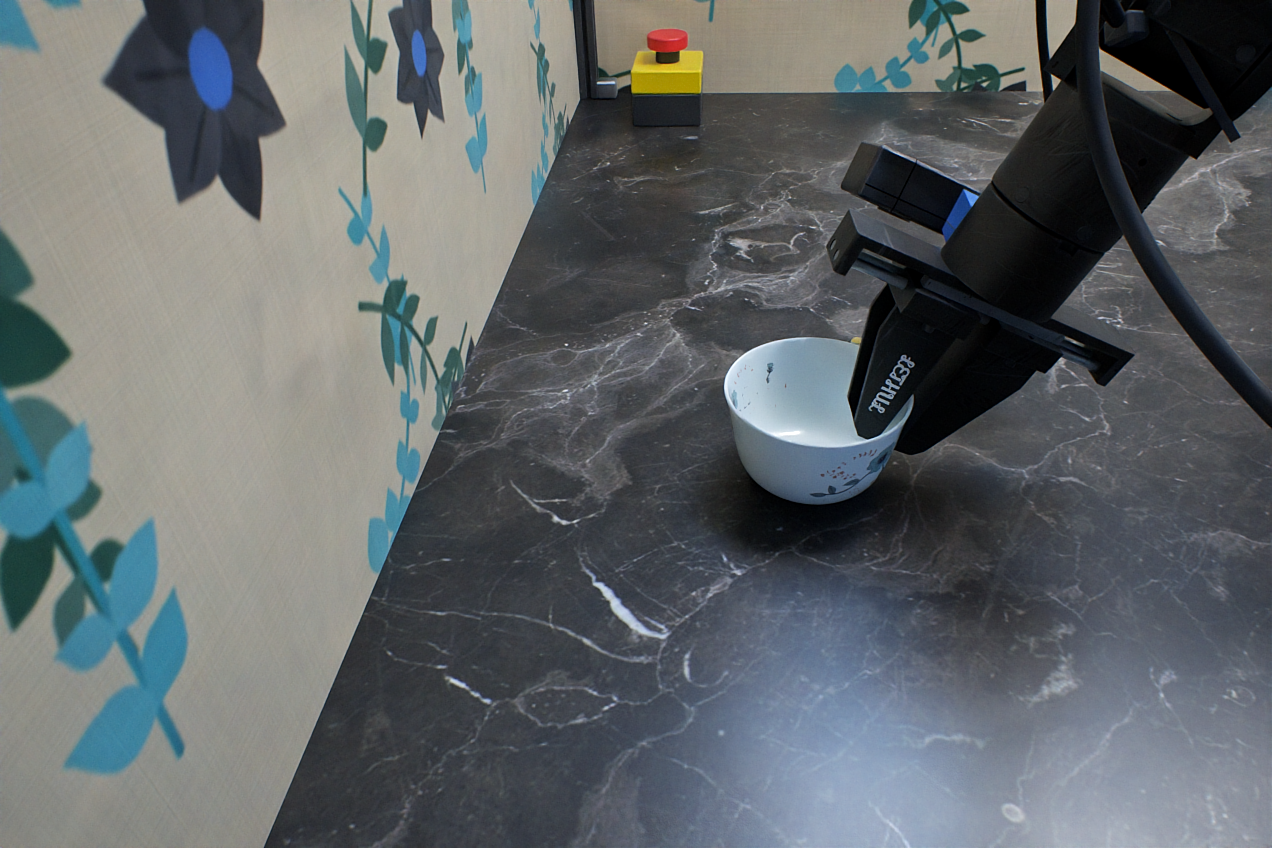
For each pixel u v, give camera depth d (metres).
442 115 0.493
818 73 0.933
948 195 0.427
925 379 0.438
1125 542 0.419
